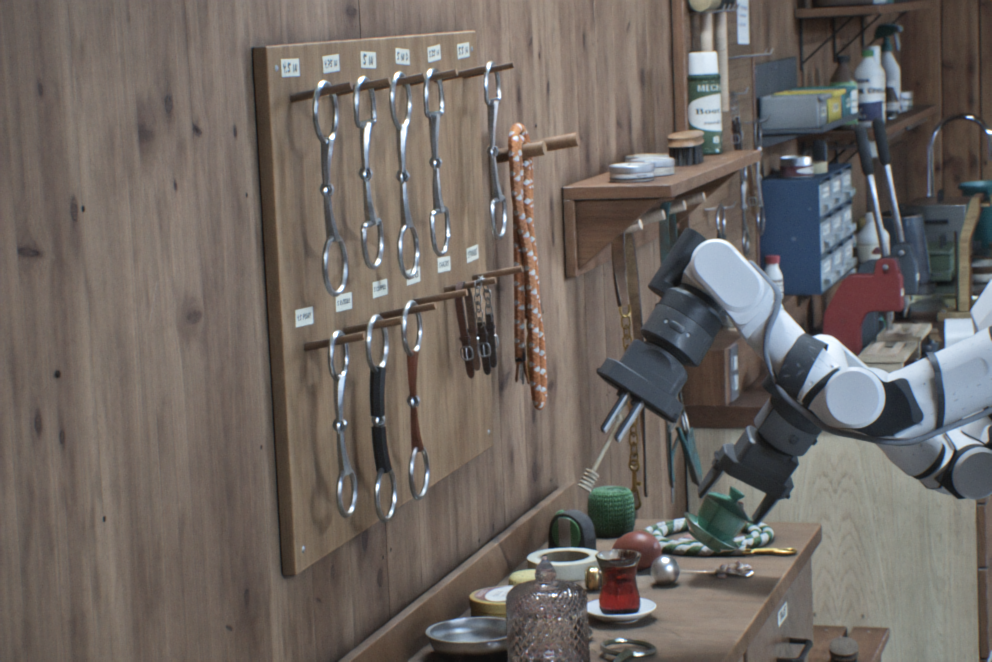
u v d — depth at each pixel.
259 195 2.726
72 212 2.283
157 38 2.467
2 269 2.152
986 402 3.016
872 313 5.453
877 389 3.022
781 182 5.653
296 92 2.785
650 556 3.548
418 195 3.211
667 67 4.770
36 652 2.214
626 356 3.129
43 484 2.226
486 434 3.511
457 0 3.443
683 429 4.911
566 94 4.022
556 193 3.964
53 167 2.246
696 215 4.935
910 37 8.273
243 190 2.682
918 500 4.789
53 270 2.246
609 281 4.310
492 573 3.508
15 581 2.176
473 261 3.450
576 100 4.087
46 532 2.232
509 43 3.699
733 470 3.430
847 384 3.037
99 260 2.337
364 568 3.063
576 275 4.004
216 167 2.611
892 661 4.853
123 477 2.388
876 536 4.825
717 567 3.549
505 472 3.673
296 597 2.834
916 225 6.488
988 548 4.797
